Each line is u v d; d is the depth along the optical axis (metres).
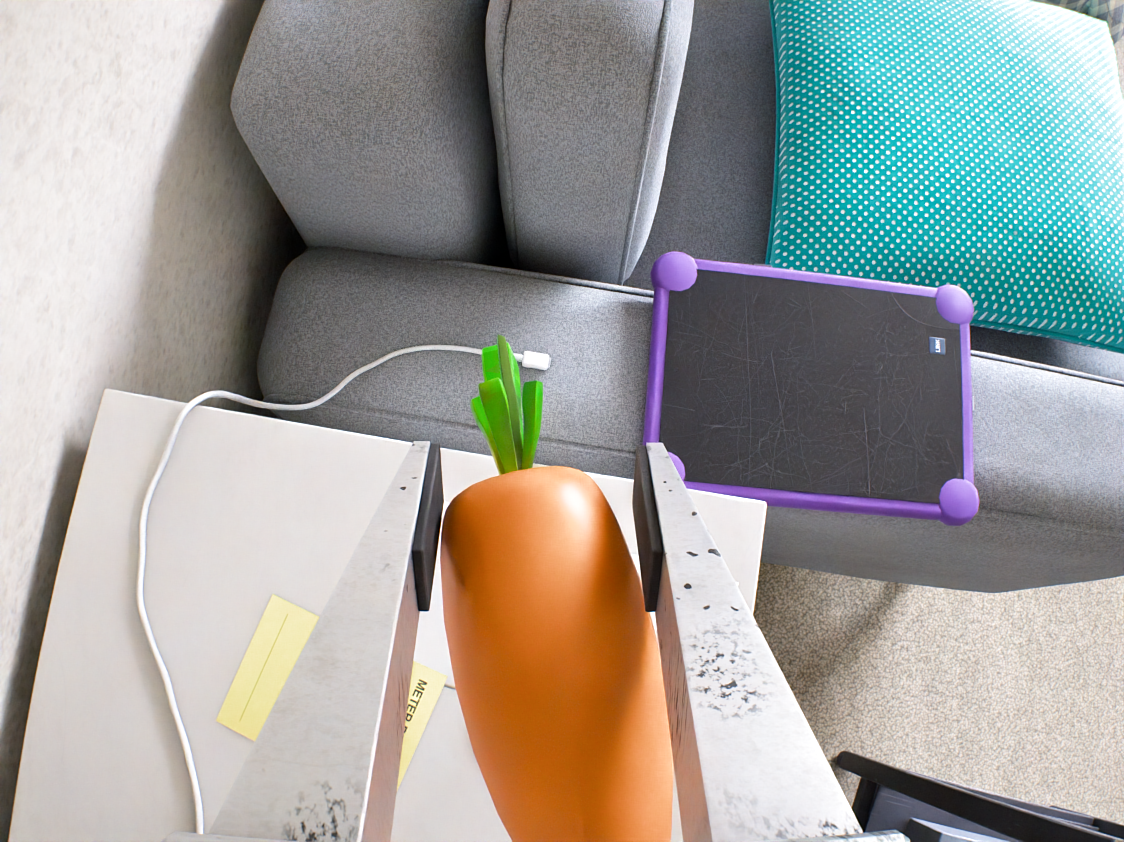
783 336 0.669
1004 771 1.163
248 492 0.475
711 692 0.125
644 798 0.156
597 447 0.674
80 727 0.439
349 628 0.133
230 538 0.469
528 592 0.159
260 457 0.480
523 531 0.163
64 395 0.482
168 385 0.617
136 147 0.511
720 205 0.894
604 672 0.157
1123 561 0.696
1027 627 1.217
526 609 0.158
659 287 0.679
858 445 0.648
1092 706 1.187
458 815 0.435
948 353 0.669
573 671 0.156
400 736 0.136
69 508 0.504
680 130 0.916
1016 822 0.669
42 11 0.386
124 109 0.487
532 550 0.162
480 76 0.606
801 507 0.641
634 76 0.502
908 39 0.810
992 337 0.864
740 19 0.956
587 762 0.153
